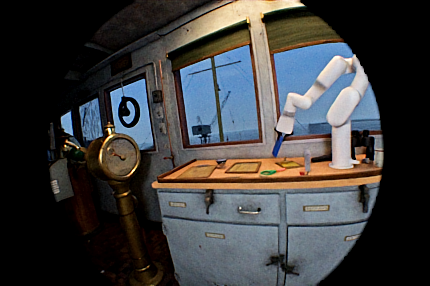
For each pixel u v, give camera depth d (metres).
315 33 0.865
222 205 0.759
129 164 1.047
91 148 0.898
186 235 0.866
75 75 1.800
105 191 2.126
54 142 0.882
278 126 0.944
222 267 0.822
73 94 2.108
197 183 0.786
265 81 1.102
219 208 0.767
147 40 1.440
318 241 0.631
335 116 0.637
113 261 1.290
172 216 0.899
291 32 0.934
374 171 0.515
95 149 0.874
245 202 0.718
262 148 1.193
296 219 0.652
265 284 0.752
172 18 1.328
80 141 2.222
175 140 1.580
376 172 0.511
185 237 0.871
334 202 0.589
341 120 0.623
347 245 0.584
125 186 1.017
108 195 2.115
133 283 1.016
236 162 1.128
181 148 1.567
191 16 1.276
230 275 0.814
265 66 1.083
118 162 0.961
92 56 1.619
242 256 0.769
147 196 1.839
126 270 1.186
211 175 0.899
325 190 0.611
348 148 0.679
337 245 0.602
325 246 0.622
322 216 0.612
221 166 1.101
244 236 0.747
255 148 1.218
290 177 0.636
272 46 1.010
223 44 1.167
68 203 1.552
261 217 0.703
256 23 1.049
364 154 0.869
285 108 0.877
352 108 0.579
